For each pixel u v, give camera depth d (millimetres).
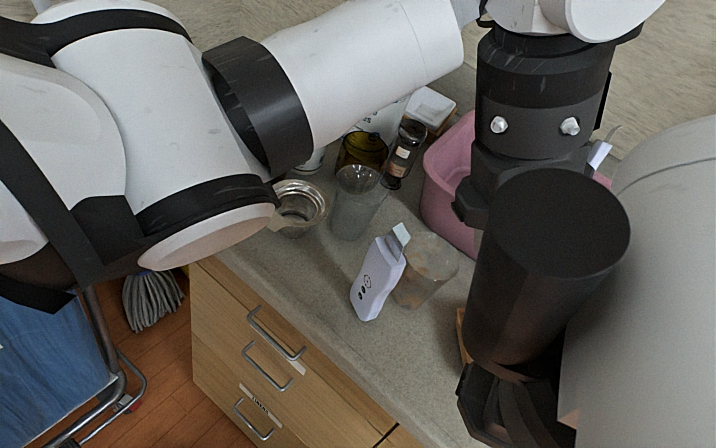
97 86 220
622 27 248
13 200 174
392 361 577
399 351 589
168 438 1244
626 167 152
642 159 145
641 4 243
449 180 841
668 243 120
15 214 177
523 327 139
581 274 108
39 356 872
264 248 631
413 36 250
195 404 1312
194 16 1163
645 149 146
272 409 966
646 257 123
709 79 740
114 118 220
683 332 106
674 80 762
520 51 291
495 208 120
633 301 119
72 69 222
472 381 294
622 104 820
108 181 206
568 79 284
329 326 583
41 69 203
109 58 221
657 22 739
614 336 119
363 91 260
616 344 117
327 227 688
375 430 712
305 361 741
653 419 100
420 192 801
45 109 188
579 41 281
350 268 651
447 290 676
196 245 235
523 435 201
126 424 1240
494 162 356
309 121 259
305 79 249
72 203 194
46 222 181
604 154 815
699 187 124
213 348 997
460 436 542
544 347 160
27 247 195
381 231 714
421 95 940
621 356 114
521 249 113
